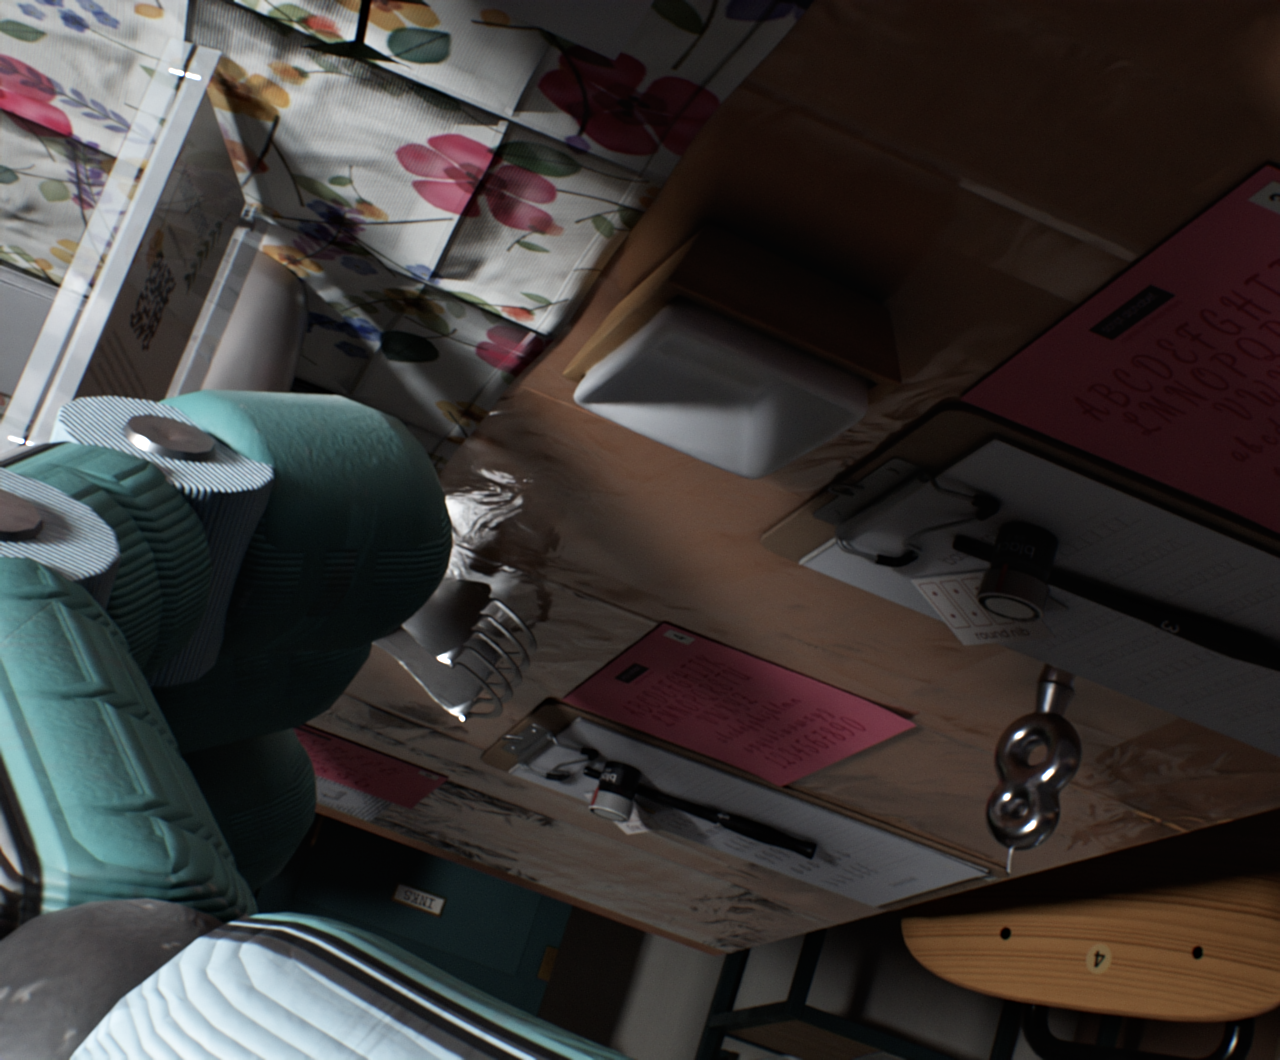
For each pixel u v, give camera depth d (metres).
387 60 0.463
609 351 0.949
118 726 0.101
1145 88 0.734
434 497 0.147
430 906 3.562
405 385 1.153
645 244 0.938
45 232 1.112
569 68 0.826
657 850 1.963
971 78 0.758
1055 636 1.141
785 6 0.749
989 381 0.955
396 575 0.145
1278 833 1.766
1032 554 1.061
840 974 4.286
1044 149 0.784
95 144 1.004
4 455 0.129
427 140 0.909
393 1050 0.080
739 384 0.971
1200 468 0.970
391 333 1.098
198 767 0.175
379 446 0.145
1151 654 1.173
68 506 0.121
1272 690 1.168
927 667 1.315
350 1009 0.082
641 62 0.807
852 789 1.601
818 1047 4.006
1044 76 0.745
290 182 0.981
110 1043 0.081
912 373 0.973
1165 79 0.726
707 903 2.103
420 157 0.924
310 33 0.859
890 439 1.041
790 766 1.582
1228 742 1.279
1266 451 0.938
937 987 4.329
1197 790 1.373
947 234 0.857
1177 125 0.748
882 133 0.806
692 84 0.810
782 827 1.734
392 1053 0.080
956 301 0.903
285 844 0.180
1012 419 0.981
